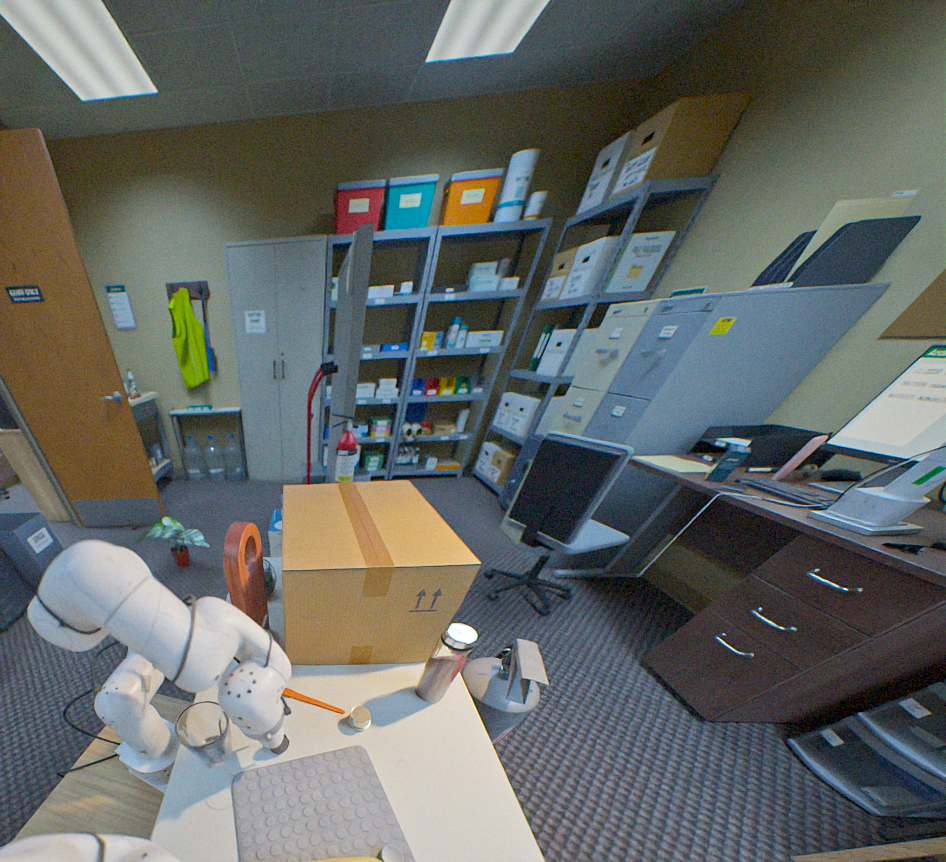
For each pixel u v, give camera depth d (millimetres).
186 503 3538
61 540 2971
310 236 2497
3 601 1989
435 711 601
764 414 1593
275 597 890
